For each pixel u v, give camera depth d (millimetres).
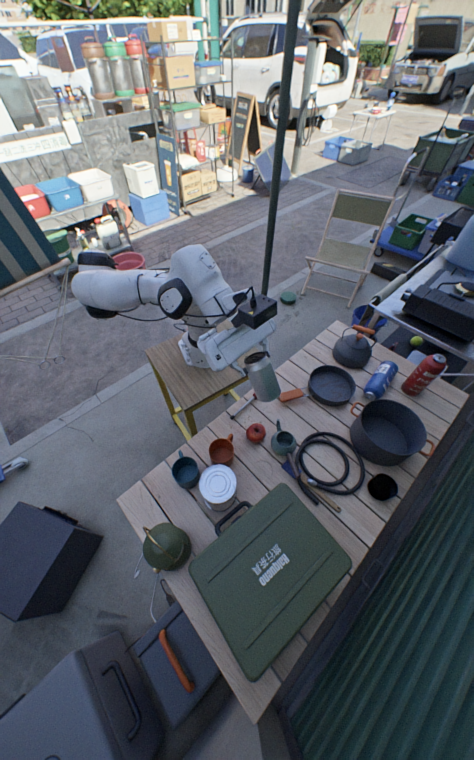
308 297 2506
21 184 2727
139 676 1050
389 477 794
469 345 1028
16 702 771
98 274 713
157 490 826
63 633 1150
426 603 805
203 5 2870
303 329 2249
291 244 3103
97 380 1966
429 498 1375
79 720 735
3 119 2444
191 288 593
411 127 6250
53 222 3124
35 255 1092
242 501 764
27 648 1124
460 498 1111
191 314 677
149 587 1238
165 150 3180
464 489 1138
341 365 1109
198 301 607
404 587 968
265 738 668
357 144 4860
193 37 2629
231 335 620
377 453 809
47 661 1100
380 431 925
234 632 543
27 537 1095
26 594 985
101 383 1949
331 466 860
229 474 738
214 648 615
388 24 10307
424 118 6777
